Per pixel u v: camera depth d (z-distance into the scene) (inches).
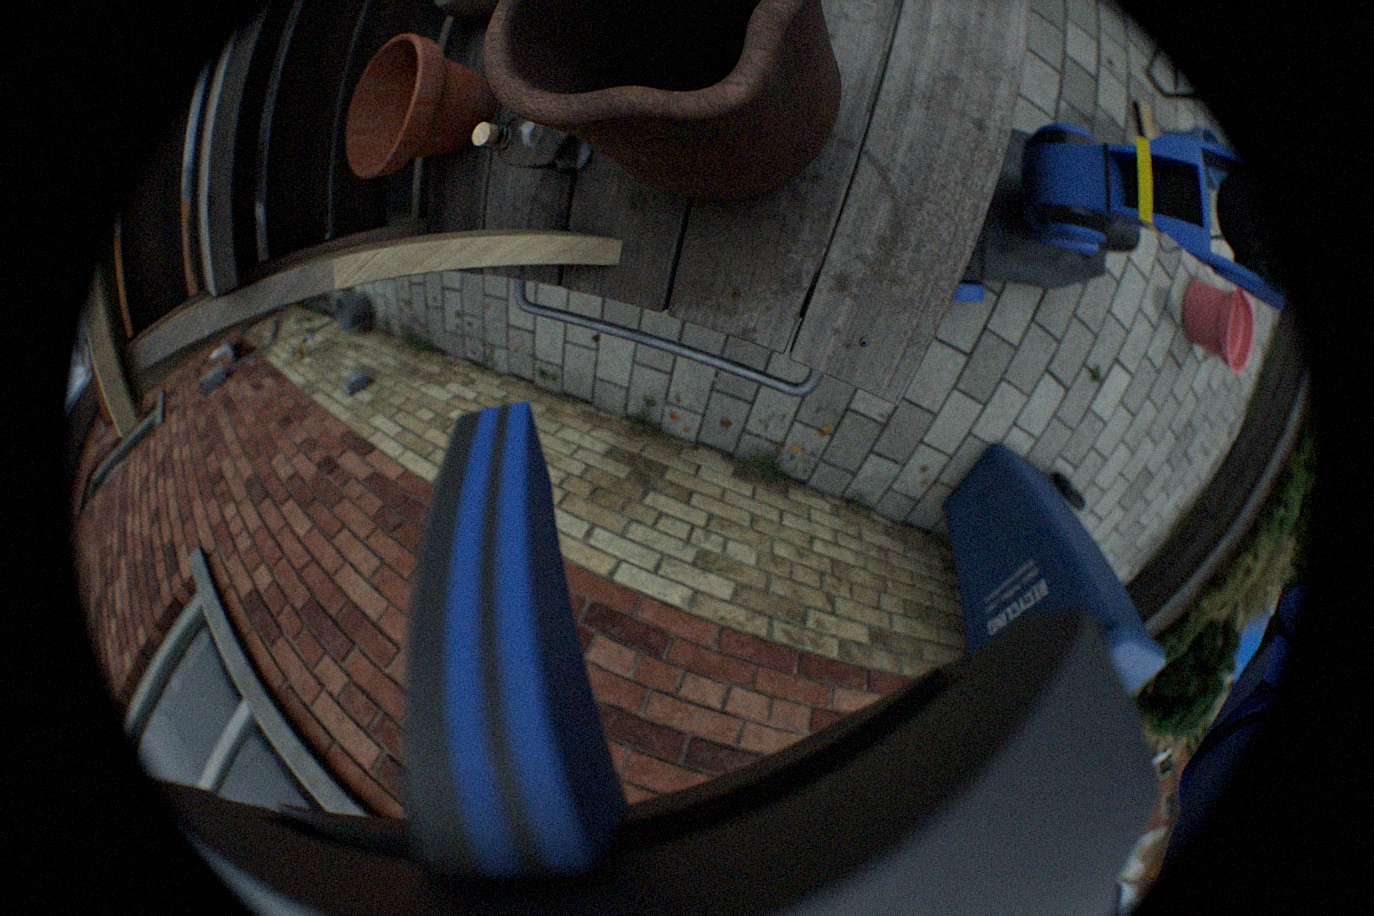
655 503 45.05
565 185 8.63
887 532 51.19
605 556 37.24
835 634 35.43
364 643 21.11
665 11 3.01
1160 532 30.49
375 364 53.96
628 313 47.35
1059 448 36.04
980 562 34.16
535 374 58.23
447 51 5.63
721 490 49.87
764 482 53.57
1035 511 27.50
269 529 23.06
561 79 3.08
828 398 46.03
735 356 46.72
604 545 38.21
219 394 31.50
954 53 3.13
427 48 3.07
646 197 8.43
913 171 5.95
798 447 51.48
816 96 3.04
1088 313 24.73
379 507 32.40
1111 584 18.07
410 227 9.68
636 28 3.33
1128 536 35.53
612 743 22.77
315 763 10.12
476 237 6.95
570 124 2.50
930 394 40.63
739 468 55.01
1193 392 16.79
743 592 37.60
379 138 5.58
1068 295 25.24
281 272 3.87
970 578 34.75
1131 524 34.24
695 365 49.18
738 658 31.61
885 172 6.26
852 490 52.89
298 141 3.22
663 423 56.33
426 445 42.10
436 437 43.83
